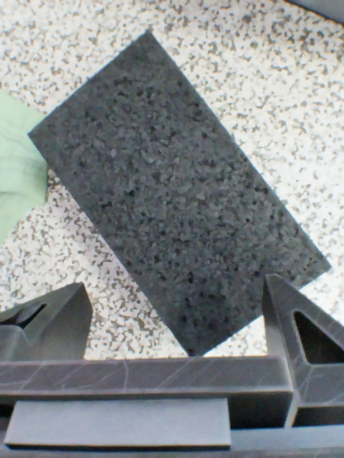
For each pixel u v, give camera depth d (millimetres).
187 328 159
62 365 73
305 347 114
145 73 157
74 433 65
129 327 196
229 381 67
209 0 183
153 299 161
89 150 162
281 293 115
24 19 198
